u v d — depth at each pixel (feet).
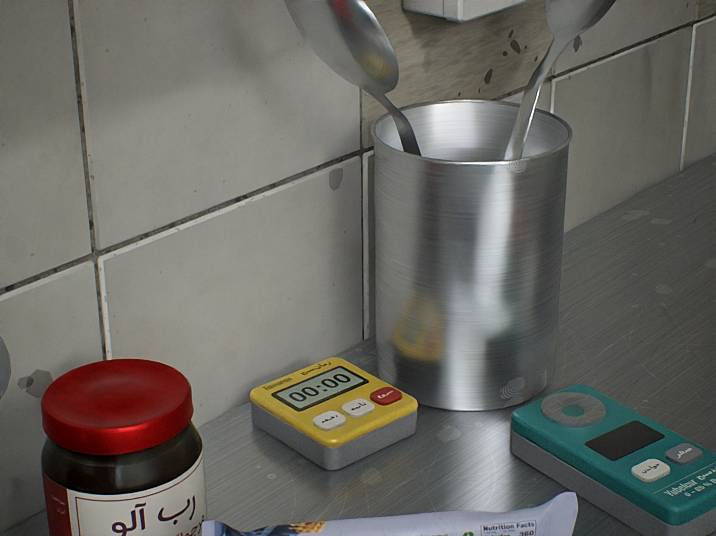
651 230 3.323
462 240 2.392
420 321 2.486
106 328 2.281
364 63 2.127
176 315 2.393
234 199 2.441
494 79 2.942
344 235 2.691
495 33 2.900
